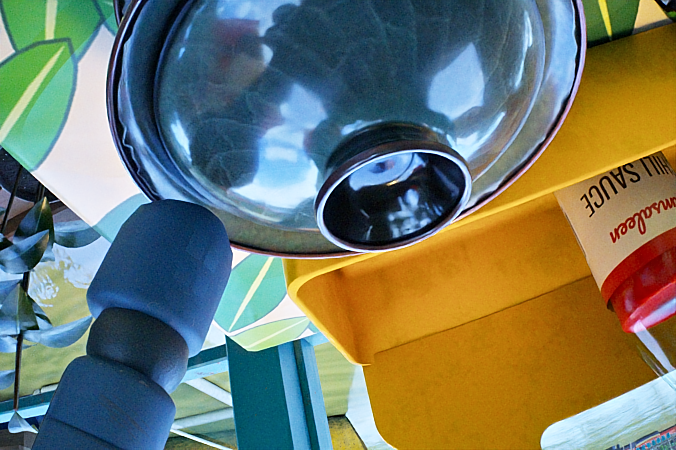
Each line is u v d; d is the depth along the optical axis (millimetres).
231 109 87
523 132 121
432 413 215
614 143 149
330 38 78
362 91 84
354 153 83
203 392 3612
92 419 71
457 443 204
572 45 97
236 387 701
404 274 255
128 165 101
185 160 101
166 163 110
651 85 155
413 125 87
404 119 87
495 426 202
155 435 77
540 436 193
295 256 138
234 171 99
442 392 218
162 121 95
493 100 93
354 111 86
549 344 212
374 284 257
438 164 93
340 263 162
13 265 757
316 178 97
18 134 163
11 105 153
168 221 94
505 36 86
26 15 129
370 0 75
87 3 132
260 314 297
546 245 236
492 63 87
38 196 914
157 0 77
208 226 97
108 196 198
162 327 85
